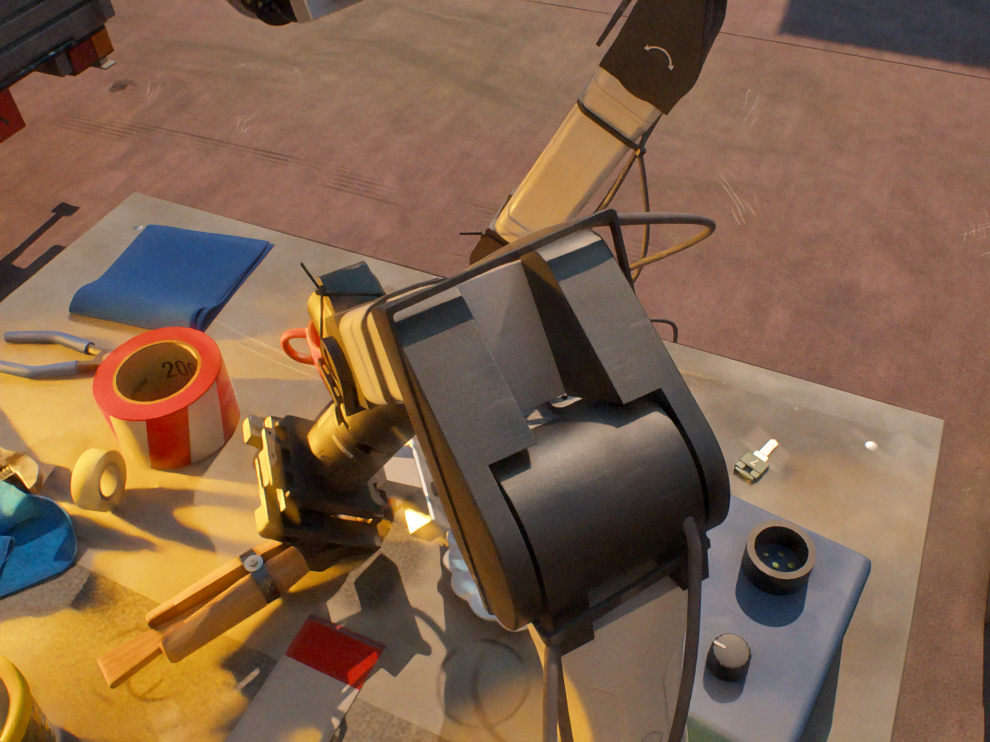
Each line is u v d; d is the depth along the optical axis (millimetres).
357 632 699
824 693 648
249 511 783
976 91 2941
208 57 3335
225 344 932
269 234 1060
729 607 607
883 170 2647
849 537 739
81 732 651
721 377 870
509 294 349
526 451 306
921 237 2422
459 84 3104
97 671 684
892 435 811
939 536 1771
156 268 1016
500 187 2663
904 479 777
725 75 3073
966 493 1839
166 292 982
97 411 874
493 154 2788
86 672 684
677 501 307
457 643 689
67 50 2366
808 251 2400
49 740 628
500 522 288
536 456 304
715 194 2595
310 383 888
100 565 751
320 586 728
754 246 2424
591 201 2596
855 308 2239
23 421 869
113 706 664
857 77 3032
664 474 305
